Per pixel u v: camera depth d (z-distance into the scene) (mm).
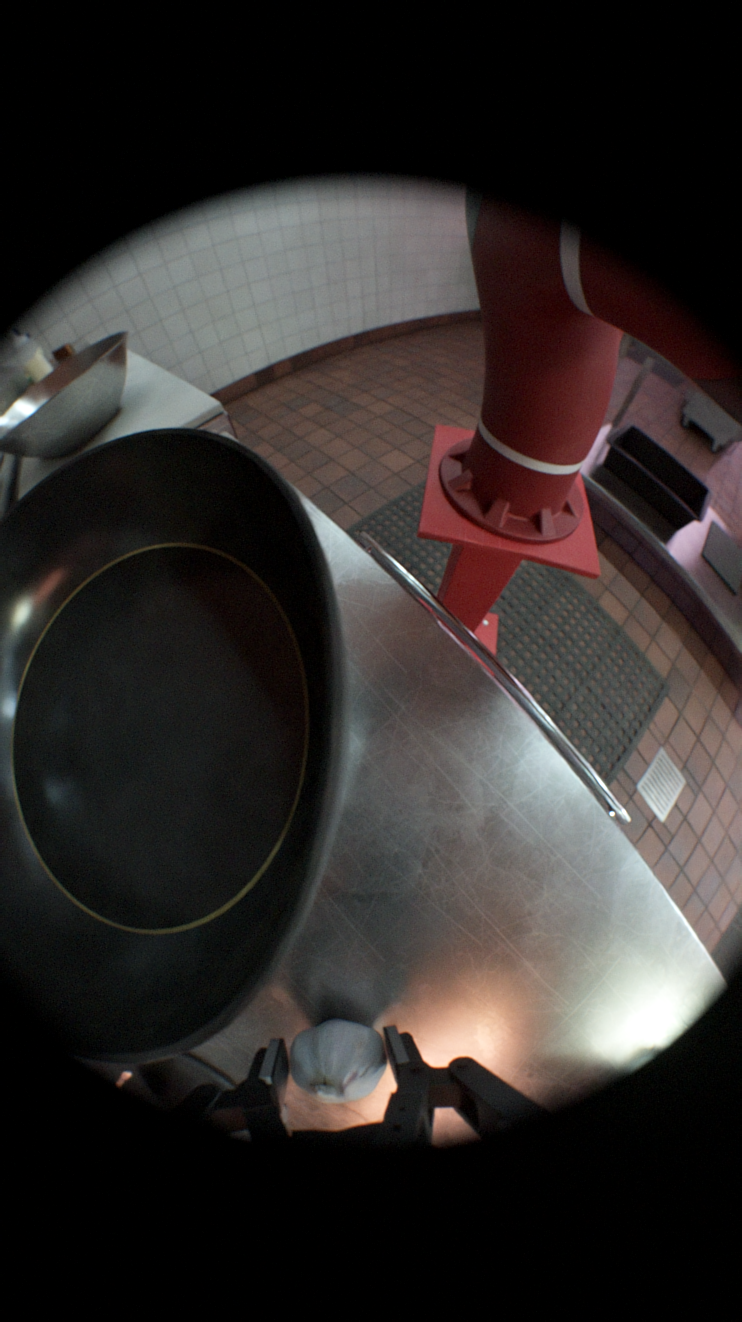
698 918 696
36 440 207
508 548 339
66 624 198
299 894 68
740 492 1393
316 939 134
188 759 162
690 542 917
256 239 897
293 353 1748
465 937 129
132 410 289
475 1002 115
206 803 154
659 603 1136
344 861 147
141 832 150
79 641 192
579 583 1184
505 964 122
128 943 120
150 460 155
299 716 166
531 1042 100
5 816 142
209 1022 56
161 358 1242
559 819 145
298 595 166
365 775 160
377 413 1602
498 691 168
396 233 1165
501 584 516
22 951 82
